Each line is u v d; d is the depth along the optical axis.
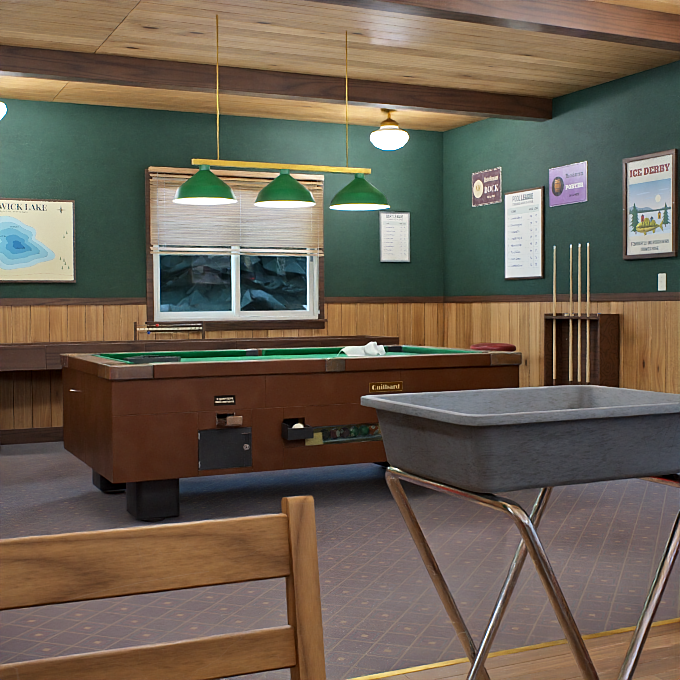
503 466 1.539
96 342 8.035
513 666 2.978
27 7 5.405
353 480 6.161
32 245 7.874
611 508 5.258
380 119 8.796
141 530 1.058
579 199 7.663
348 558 4.266
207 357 6.179
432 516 5.099
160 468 4.839
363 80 7.236
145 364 4.785
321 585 3.857
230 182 8.577
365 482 6.089
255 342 7.992
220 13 5.560
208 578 1.080
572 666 2.972
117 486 5.722
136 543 1.054
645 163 6.999
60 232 7.963
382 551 4.383
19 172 7.835
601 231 7.448
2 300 7.801
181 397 4.874
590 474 1.617
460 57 6.594
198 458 4.925
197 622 3.414
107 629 3.344
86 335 8.094
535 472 1.568
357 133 9.078
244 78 6.850
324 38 6.101
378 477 6.262
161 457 4.840
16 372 7.869
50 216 7.927
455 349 6.146
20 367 7.226
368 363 5.293
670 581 3.869
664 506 5.296
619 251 7.274
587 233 7.593
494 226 8.717
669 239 6.806
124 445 4.761
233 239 8.556
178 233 8.345
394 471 1.828
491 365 5.624
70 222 7.994
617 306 7.307
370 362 5.298
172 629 3.341
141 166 8.246
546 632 3.283
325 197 8.960
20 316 7.870
